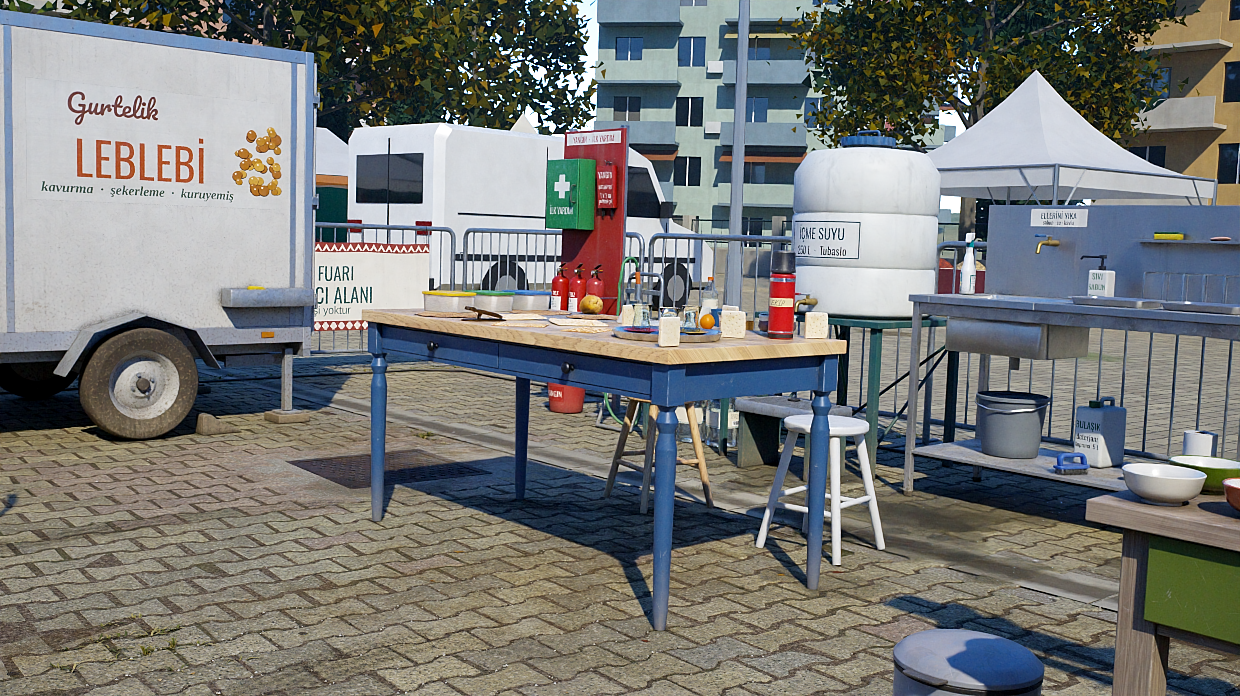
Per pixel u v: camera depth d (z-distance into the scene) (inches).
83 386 221.26
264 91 244.66
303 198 252.42
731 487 204.67
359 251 354.03
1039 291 206.29
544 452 231.60
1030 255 207.31
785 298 140.27
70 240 222.17
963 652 78.72
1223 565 56.49
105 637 120.18
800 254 223.18
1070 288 202.06
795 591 144.10
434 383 330.21
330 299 349.31
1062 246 202.87
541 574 147.47
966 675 76.62
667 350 123.12
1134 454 218.27
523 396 186.58
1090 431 188.90
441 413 275.84
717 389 130.53
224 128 239.75
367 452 224.81
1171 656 125.10
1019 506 196.38
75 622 124.34
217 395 292.74
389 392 308.43
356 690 108.55
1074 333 191.49
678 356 123.88
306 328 255.32
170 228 234.32
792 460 230.75
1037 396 201.07
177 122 233.40
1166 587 58.54
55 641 118.60
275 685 108.96
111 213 226.64
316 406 281.75
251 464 209.47
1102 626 134.26
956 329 197.33
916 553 163.27
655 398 125.73
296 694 107.05
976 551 166.10
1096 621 136.02
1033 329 187.06
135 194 229.27
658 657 119.55
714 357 127.49
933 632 82.97
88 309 225.38
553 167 287.47
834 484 157.44
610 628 128.19
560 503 187.49
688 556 158.51
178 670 111.81
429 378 341.00
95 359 221.03
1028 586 149.59
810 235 220.43
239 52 240.34
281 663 114.59
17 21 212.90
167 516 170.43
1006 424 194.17
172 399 231.72
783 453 162.91
